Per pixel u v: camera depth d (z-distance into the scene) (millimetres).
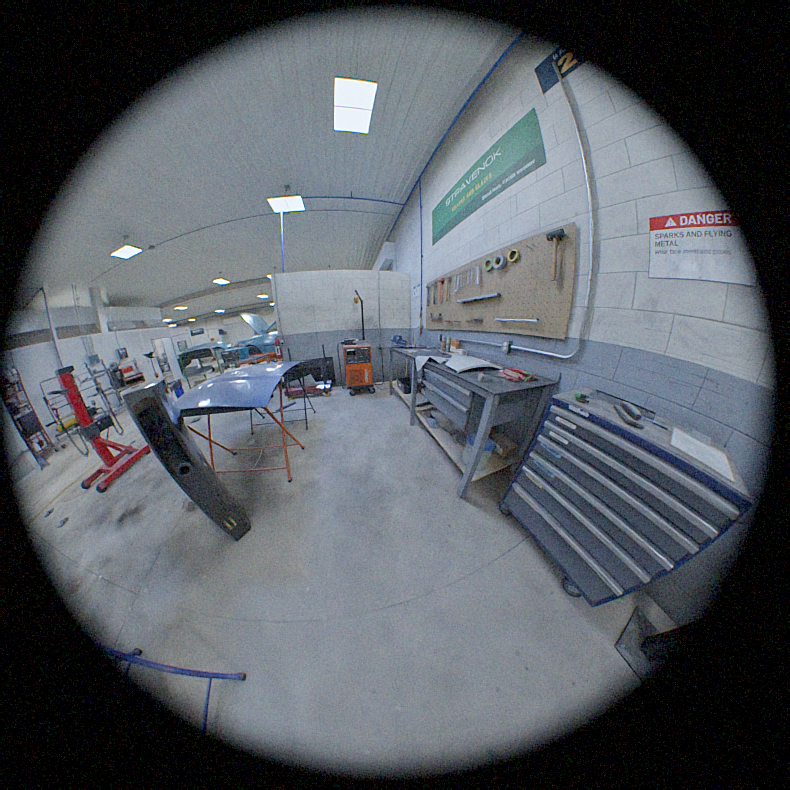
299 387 2829
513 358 1211
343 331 3076
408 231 2655
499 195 852
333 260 5410
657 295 253
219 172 954
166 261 2253
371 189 2136
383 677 216
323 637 345
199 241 2236
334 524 902
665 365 279
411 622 423
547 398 910
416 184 1878
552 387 883
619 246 334
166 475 950
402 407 2499
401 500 1083
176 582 321
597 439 381
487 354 1482
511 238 933
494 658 224
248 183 1384
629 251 300
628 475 254
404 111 701
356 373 2778
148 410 350
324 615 435
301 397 2922
